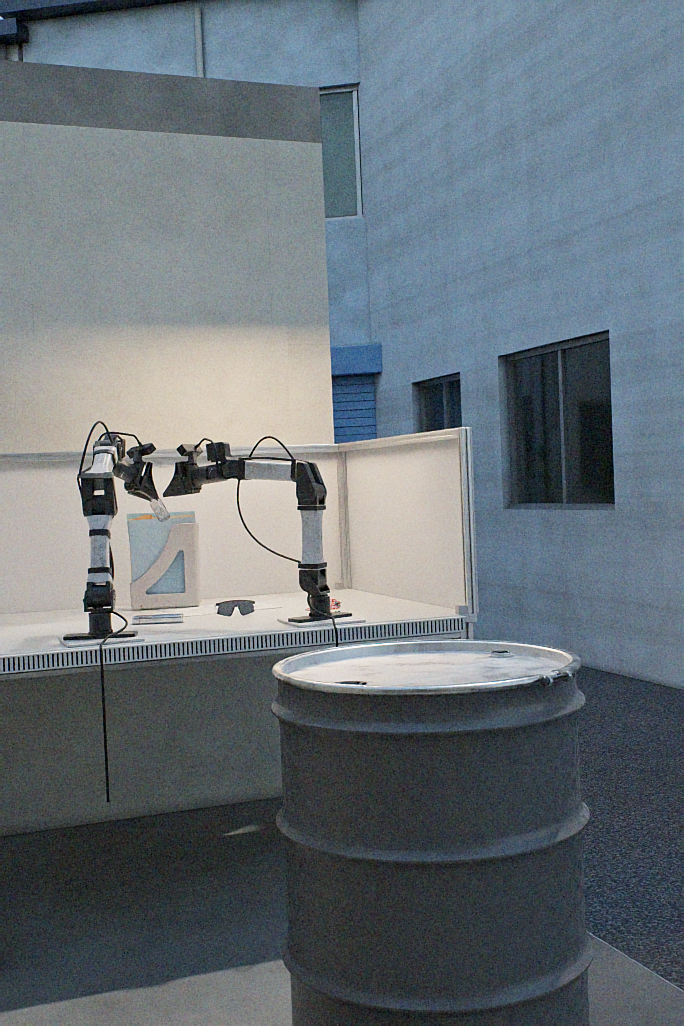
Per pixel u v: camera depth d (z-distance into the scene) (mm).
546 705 2215
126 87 4459
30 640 3381
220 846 4094
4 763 4332
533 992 2180
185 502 4397
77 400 4409
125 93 4458
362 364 10448
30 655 3106
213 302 4589
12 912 3536
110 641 3221
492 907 2157
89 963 3128
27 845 4205
